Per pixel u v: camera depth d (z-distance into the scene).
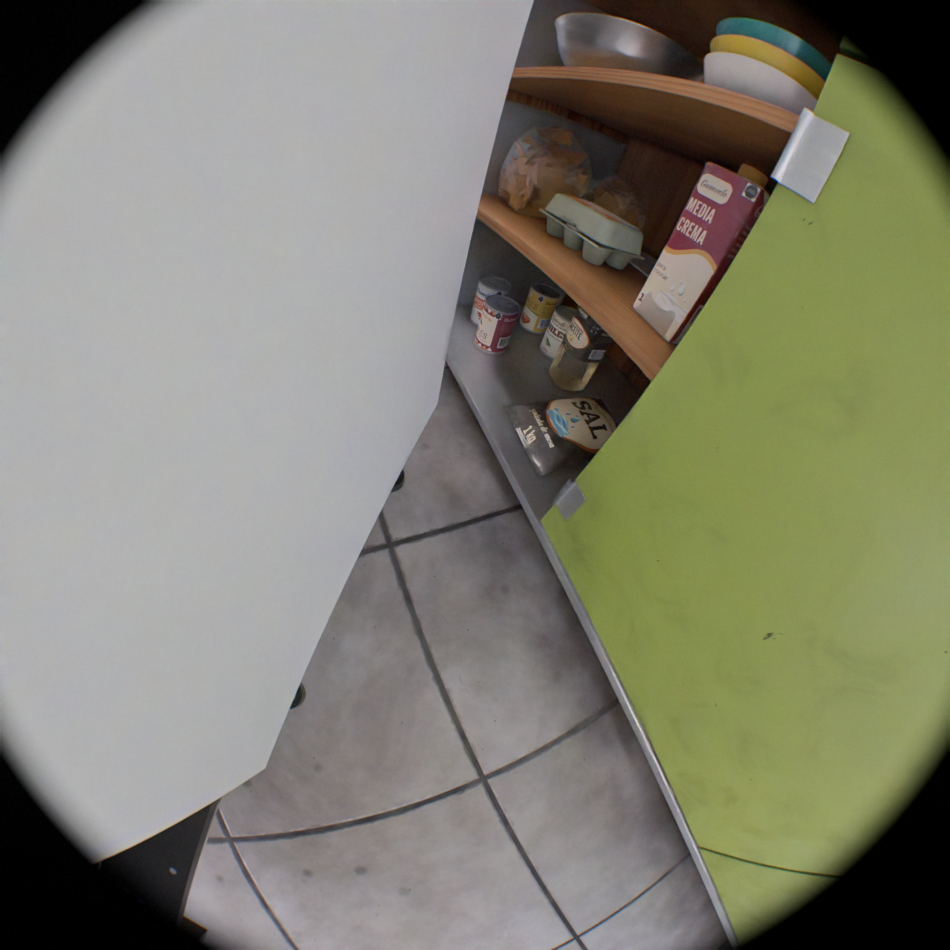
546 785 0.345
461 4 0.073
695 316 0.292
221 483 0.108
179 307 0.064
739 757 0.192
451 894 0.212
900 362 0.086
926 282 0.057
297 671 0.255
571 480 0.404
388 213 0.148
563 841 0.285
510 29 0.125
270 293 0.098
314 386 0.157
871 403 0.109
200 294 0.069
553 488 0.548
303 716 0.348
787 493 0.173
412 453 0.652
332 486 0.227
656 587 0.305
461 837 0.280
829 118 0.061
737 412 0.203
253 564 0.147
